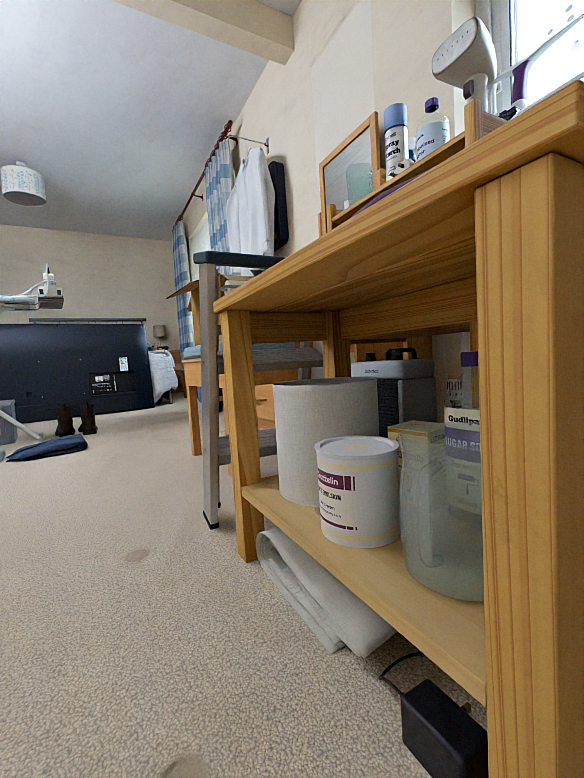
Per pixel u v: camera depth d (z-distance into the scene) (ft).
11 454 5.647
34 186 10.694
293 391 1.819
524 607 0.703
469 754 0.959
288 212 7.538
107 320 16.843
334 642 1.521
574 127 0.545
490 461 0.739
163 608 1.859
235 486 2.269
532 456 0.665
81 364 10.290
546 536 0.656
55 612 1.880
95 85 8.087
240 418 2.176
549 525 0.649
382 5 4.831
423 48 4.333
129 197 13.428
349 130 5.632
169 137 10.074
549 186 0.603
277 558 2.151
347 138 5.328
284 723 1.231
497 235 0.685
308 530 1.577
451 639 0.934
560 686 0.667
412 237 1.008
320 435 1.780
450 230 0.969
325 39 5.956
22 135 9.610
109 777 1.100
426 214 0.845
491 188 0.688
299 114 6.842
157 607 1.869
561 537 0.650
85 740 1.215
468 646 0.909
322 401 1.765
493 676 0.777
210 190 10.480
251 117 8.704
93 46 7.117
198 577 2.112
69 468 4.727
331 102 5.962
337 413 1.768
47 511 3.281
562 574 0.657
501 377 0.703
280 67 7.303
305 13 6.385
